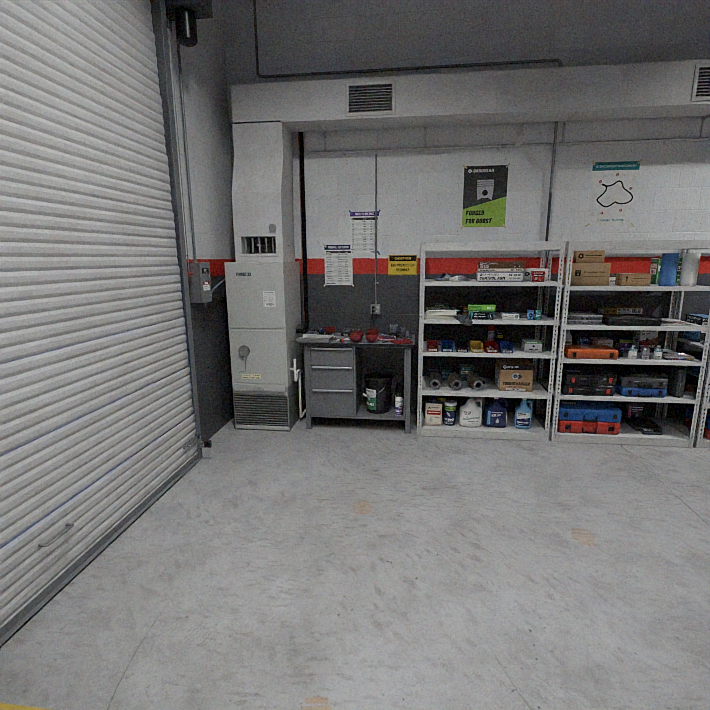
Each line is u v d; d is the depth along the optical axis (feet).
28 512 7.249
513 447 13.570
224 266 15.214
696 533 9.314
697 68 12.198
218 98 14.491
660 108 12.752
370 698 5.865
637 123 13.832
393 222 15.331
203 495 10.918
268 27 14.557
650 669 6.254
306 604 7.463
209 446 12.699
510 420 15.123
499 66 13.975
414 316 15.905
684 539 9.119
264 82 14.917
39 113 7.434
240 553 8.763
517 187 14.625
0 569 6.735
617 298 14.948
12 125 6.948
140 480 10.184
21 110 7.116
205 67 13.569
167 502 10.613
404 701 5.823
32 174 7.330
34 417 7.352
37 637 6.841
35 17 7.376
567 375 13.590
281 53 14.669
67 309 8.064
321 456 13.028
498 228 14.956
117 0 9.417
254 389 14.532
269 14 14.474
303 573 8.197
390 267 15.650
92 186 8.700
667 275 12.802
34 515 7.358
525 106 12.919
